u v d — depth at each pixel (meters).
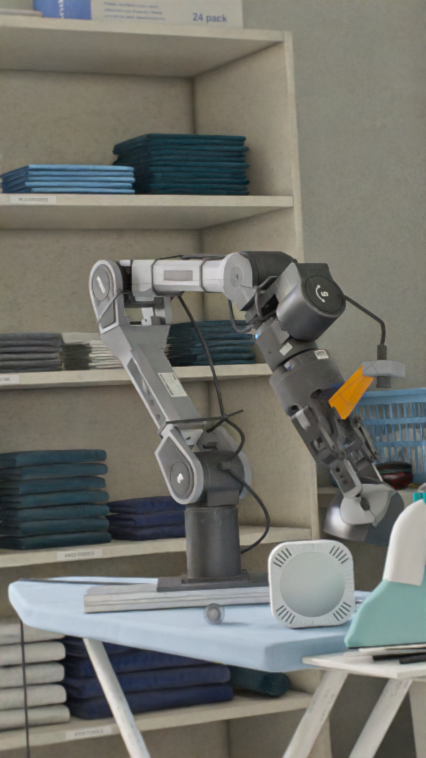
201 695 4.009
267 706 3.997
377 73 4.718
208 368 3.965
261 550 4.259
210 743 4.415
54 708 3.863
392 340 4.705
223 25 4.094
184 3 4.051
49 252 4.277
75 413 4.290
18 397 4.227
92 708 3.885
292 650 1.829
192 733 4.394
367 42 4.708
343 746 4.589
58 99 4.303
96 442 4.311
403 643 1.768
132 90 4.392
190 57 4.212
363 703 4.621
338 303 2.087
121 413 4.344
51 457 3.886
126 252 4.367
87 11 3.962
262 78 4.175
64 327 4.286
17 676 3.813
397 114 4.741
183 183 4.051
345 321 4.643
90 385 4.243
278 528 4.132
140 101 4.401
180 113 4.448
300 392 2.086
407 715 4.679
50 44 3.986
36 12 3.939
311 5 4.636
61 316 4.284
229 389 4.362
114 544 3.887
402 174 4.740
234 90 4.288
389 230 4.715
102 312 2.369
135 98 4.395
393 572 1.782
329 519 2.072
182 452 2.243
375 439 4.325
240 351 4.071
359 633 1.763
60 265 4.288
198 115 4.445
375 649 1.760
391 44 4.741
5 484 3.891
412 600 1.776
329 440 2.043
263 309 2.143
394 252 4.719
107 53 4.116
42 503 3.870
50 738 3.764
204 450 2.307
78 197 3.842
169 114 4.435
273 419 4.189
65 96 4.312
